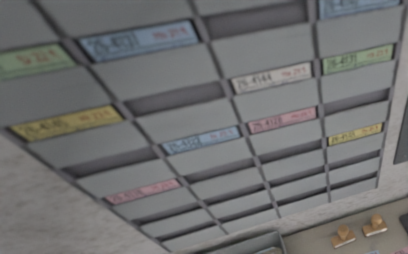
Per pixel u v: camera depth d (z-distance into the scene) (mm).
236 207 498
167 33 258
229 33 283
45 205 377
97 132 306
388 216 687
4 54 230
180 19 251
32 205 370
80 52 245
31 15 216
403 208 699
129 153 352
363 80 374
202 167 398
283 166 455
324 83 357
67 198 380
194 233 517
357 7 298
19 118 269
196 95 322
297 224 657
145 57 265
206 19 267
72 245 455
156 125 323
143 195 405
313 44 311
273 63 313
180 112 321
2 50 227
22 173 330
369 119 437
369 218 684
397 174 632
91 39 241
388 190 678
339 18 299
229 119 351
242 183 453
